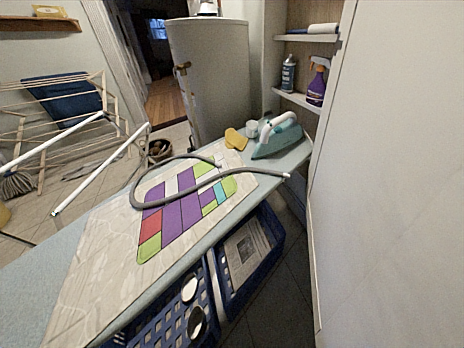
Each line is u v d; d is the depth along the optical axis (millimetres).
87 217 358
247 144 579
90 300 243
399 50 138
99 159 1471
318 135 413
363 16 216
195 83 677
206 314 633
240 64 736
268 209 868
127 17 3141
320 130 395
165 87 3486
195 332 594
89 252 298
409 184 114
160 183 432
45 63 1180
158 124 2023
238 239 850
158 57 4686
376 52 174
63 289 255
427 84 107
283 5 628
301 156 516
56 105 1228
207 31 584
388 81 149
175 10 4573
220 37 612
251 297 677
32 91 1146
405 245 110
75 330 219
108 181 1243
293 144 566
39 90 1161
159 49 4634
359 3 233
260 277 676
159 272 270
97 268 277
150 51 3803
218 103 727
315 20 543
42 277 269
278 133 540
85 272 273
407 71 126
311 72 612
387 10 161
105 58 1388
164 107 2508
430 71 106
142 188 421
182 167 485
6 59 1066
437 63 101
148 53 3789
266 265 676
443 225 86
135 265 279
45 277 269
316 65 583
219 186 419
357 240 177
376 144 158
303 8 577
